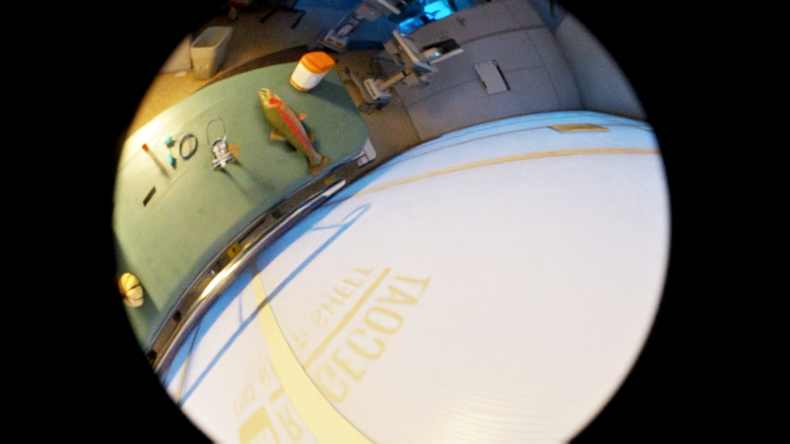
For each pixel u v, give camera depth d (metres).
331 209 0.821
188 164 0.221
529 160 0.306
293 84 0.475
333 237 0.449
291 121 0.460
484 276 0.147
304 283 0.296
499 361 0.074
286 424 0.053
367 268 0.254
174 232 0.192
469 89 1.636
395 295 0.183
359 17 0.767
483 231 0.203
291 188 0.543
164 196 0.152
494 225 0.201
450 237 0.228
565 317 0.064
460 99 1.808
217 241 0.328
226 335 0.220
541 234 0.142
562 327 0.060
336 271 0.285
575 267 0.085
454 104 1.906
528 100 1.241
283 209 1.127
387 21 2.293
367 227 0.398
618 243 0.052
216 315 0.363
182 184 0.212
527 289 0.107
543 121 0.712
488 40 0.941
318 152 0.609
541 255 0.123
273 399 0.081
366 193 0.740
